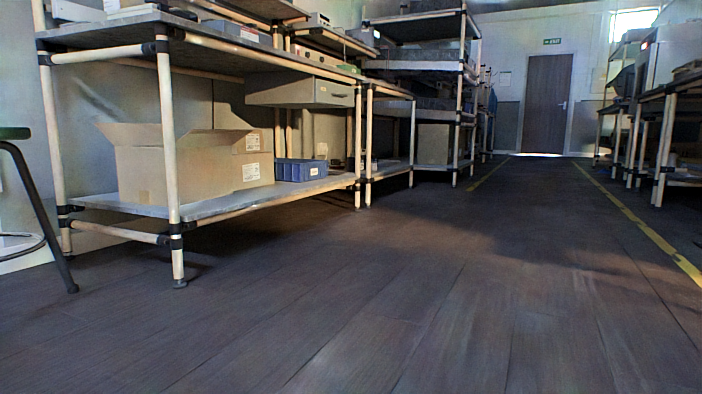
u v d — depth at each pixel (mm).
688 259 1455
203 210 1208
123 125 1415
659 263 1406
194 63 1632
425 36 3794
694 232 1858
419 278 1234
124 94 1543
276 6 2025
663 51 2962
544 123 7955
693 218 2168
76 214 1419
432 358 800
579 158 7190
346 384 715
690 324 957
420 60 3235
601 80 7334
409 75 3723
